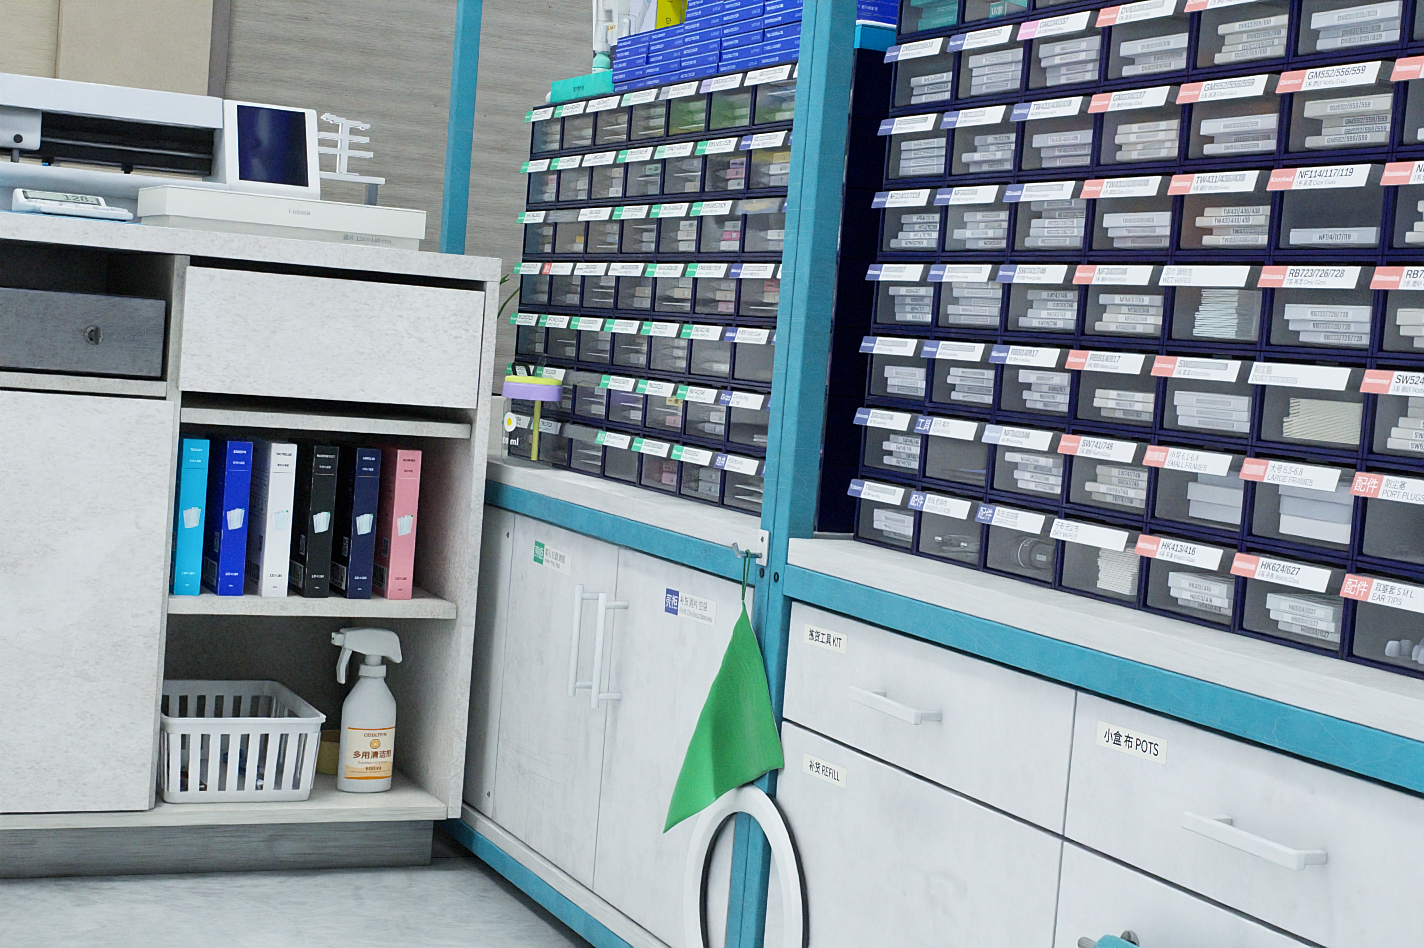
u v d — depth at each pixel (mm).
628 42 2719
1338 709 1383
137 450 2603
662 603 2368
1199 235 1679
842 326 2192
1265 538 1561
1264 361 1570
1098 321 1786
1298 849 1420
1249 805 1466
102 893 2603
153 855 2705
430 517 2936
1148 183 1685
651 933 2365
